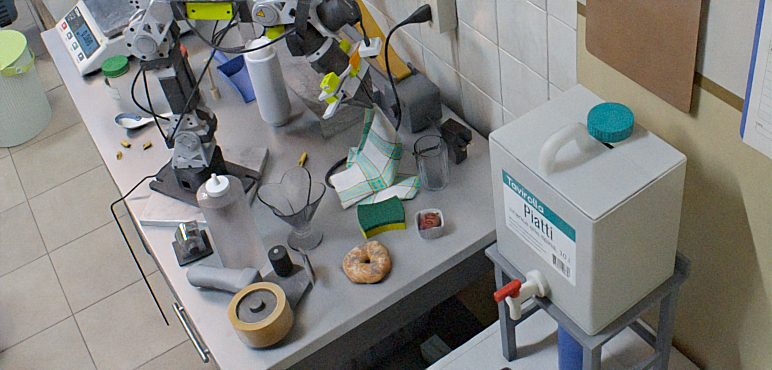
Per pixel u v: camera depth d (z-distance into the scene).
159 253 1.539
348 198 1.643
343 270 1.507
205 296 1.456
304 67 1.923
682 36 1.181
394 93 1.744
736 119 1.180
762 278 1.272
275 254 1.459
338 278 1.492
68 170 3.037
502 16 1.582
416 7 1.863
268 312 1.357
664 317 1.365
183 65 1.523
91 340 2.400
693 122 1.259
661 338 1.400
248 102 1.916
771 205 1.191
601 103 1.224
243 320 1.348
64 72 2.032
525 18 1.520
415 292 1.549
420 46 1.928
